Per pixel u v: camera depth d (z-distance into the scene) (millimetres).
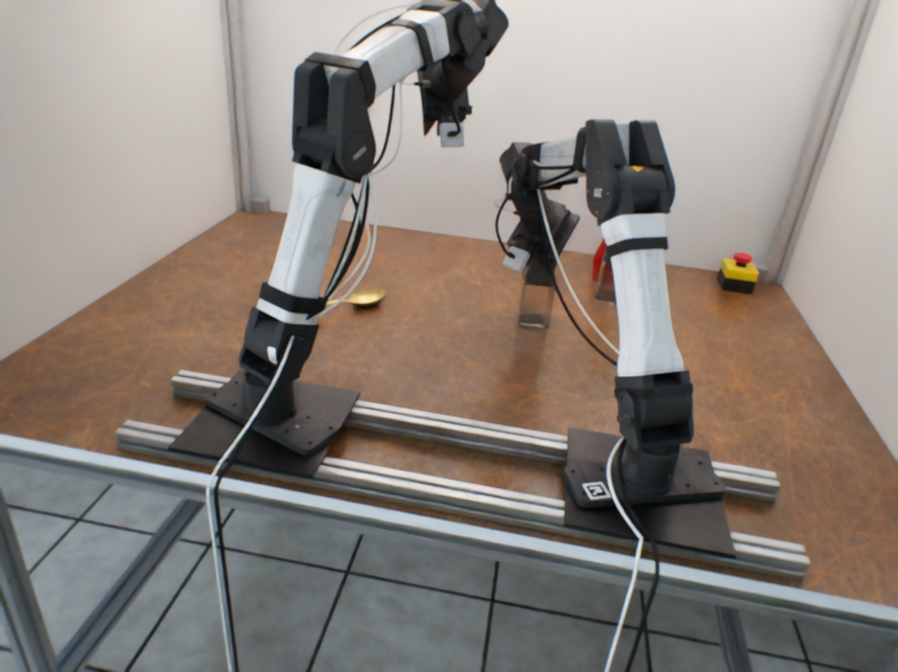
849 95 1363
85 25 1126
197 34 1459
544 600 1762
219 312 1254
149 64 1311
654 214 802
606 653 1635
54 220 1124
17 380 1012
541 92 1522
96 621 1375
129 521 1900
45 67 1055
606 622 1715
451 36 889
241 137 1667
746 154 1500
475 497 813
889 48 1220
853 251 1238
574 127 1543
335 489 844
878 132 1212
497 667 1580
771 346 1296
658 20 1412
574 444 912
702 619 1745
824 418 1082
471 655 1603
